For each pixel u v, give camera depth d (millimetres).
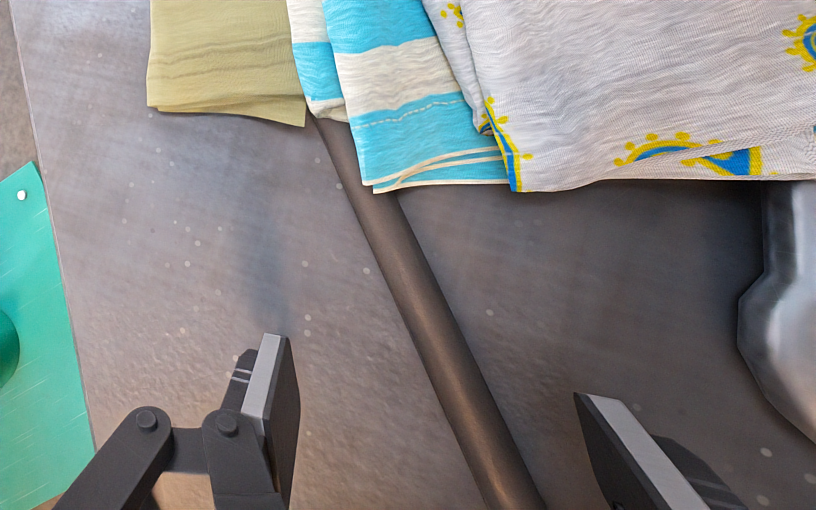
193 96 150
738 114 97
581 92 109
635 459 74
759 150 95
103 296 156
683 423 102
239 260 143
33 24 192
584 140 107
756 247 105
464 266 123
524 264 118
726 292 105
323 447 125
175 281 148
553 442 109
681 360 105
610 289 112
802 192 95
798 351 91
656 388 105
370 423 122
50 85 182
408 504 116
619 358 108
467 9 113
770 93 95
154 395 143
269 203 144
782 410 93
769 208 100
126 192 161
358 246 132
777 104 94
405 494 116
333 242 135
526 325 116
